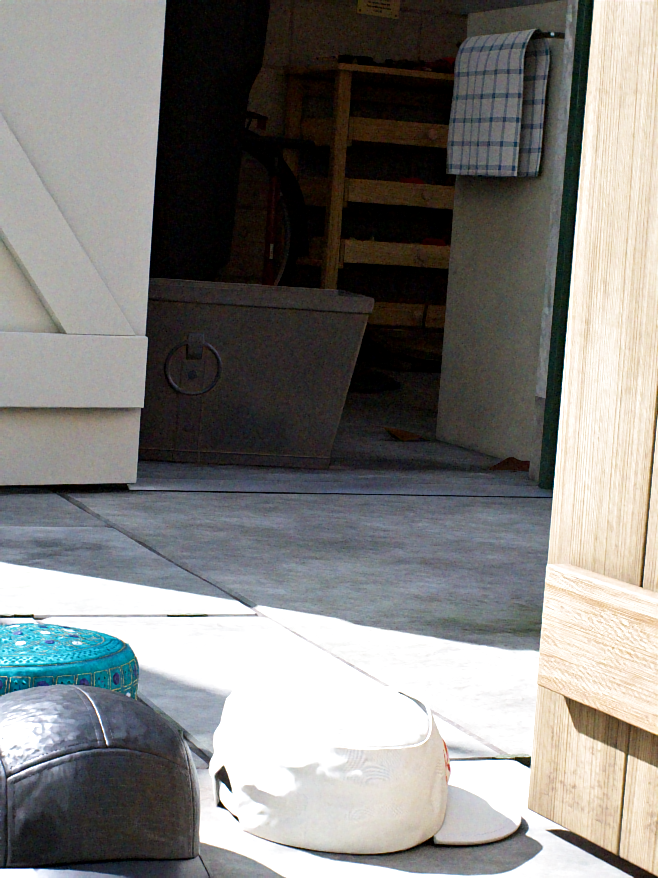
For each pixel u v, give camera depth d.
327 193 6.434
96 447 3.218
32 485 3.164
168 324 3.613
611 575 1.498
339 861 1.473
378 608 2.449
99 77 3.142
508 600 2.562
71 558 2.633
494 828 1.552
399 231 6.986
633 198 1.482
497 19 4.164
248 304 3.621
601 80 1.519
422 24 6.926
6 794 1.345
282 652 2.163
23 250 3.080
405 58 6.919
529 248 4.013
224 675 2.037
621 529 1.488
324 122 6.587
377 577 2.659
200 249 5.266
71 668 1.671
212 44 5.186
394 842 1.494
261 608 2.403
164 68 5.161
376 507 3.299
